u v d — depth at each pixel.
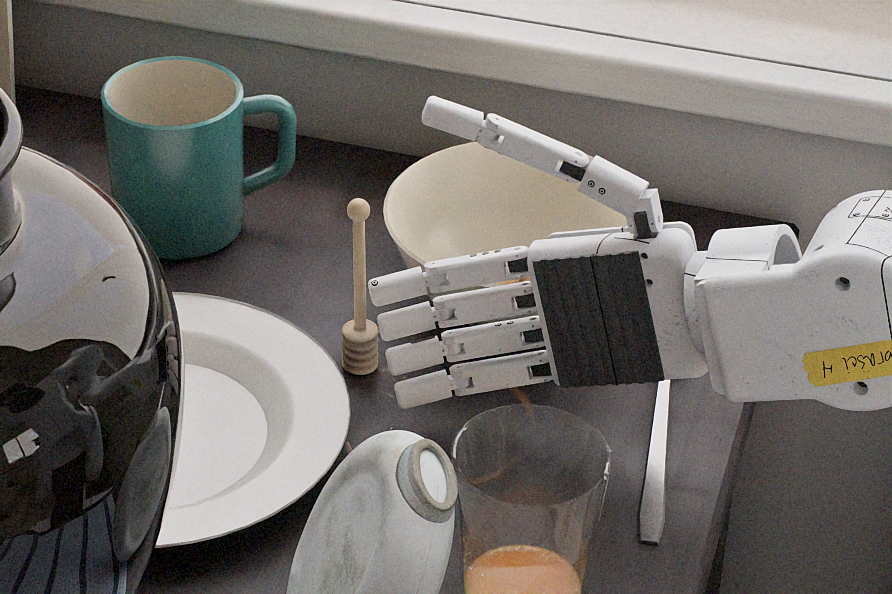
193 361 1.210
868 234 1.045
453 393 1.204
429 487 0.978
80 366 0.842
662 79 1.298
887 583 1.512
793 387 1.052
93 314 0.857
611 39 1.318
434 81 1.379
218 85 1.298
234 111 1.257
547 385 1.212
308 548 1.048
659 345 1.117
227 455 1.150
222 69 1.290
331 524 1.034
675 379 1.219
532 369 1.159
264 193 1.357
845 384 1.042
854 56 1.309
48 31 1.441
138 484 0.880
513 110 1.375
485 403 1.198
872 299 1.020
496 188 1.300
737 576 1.547
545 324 1.136
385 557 0.963
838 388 1.044
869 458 1.454
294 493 1.105
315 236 1.321
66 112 1.426
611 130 1.363
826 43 1.321
